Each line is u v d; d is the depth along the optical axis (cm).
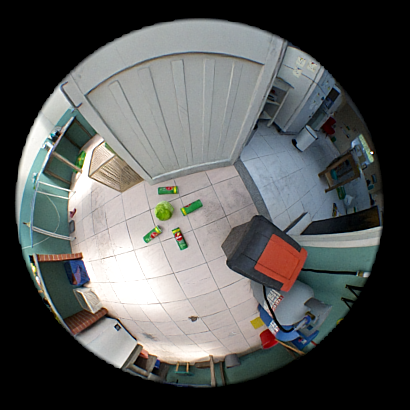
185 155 69.5
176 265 77.0
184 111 35.8
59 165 64.4
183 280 73.7
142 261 77.0
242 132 54.7
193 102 32.3
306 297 19.0
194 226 84.7
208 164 85.9
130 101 21.9
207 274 75.0
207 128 49.4
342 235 14.5
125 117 27.6
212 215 86.6
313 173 99.2
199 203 82.2
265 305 37.6
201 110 37.5
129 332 44.6
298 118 71.5
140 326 52.9
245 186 92.5
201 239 82.2
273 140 109.5
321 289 17.4
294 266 30.3
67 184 91.1
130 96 19.8
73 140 90.0
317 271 23.5
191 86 24.2
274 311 27.5
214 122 46.4
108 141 32.9
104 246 78.5
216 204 88.7
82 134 100.5
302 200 88.9
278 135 113.5
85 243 77.3
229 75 19.4
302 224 73.0
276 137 111.8
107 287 65.6
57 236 45.9
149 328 53.5
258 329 50.3
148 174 75.9
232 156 81.3
